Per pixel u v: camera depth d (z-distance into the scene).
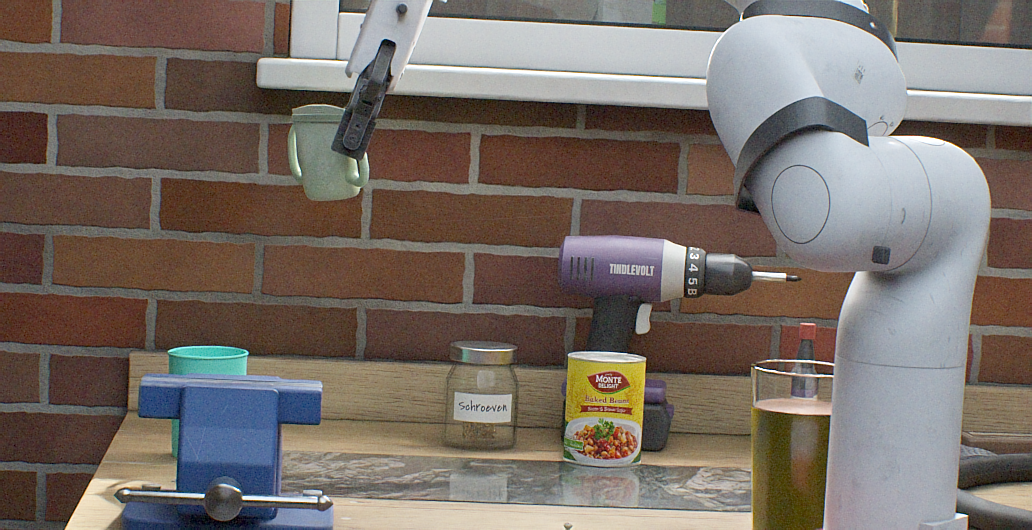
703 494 2.171
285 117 2.478
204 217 2.482
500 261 2.506
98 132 2.467
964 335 1.695
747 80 1.675
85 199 2.472
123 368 2.490
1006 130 2.529
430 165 2.492
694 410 2.511
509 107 2.492
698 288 2.389
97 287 2.481
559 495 2.133
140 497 1.800
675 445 2.436
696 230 2.517
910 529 1.686
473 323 2.510
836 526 1.711
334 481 2.144
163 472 2.149
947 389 1.686
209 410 1.839
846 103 1.698
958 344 1.689
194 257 2.485
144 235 2.479
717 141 2.510
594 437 2.284
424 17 2.214
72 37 2.456
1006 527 2.030
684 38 2.523
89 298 2.481
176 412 1.850
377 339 2.505
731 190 2.515
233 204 2.483
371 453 2.300
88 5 2.455
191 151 2.475
